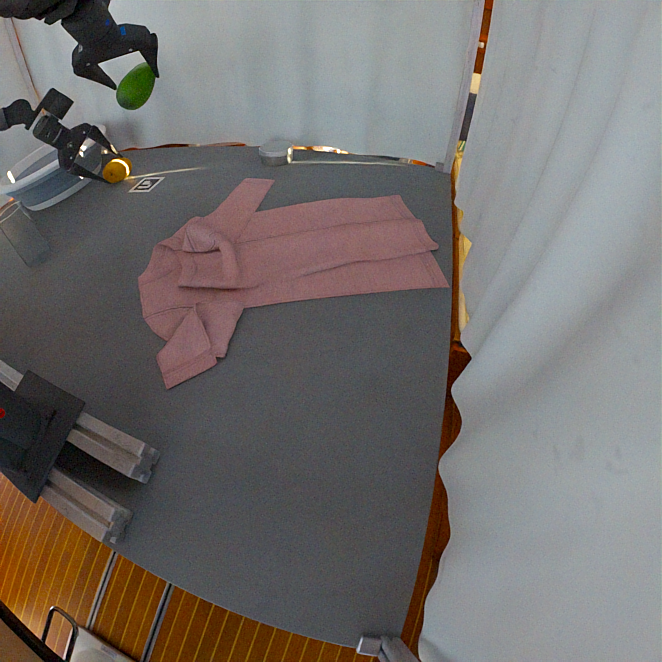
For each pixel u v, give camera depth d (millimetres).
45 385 323
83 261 533
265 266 492
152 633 729
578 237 152
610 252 130
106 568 852
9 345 416
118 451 294
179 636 739
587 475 113
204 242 518
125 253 536
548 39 169
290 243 514
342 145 750
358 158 732
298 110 695
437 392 368
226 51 600
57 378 381
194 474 315
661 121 73
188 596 833
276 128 766
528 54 259
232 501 299
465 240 1190
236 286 459
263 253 505
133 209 631
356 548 272
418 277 477
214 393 372
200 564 260
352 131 703
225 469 319
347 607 238
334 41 539
